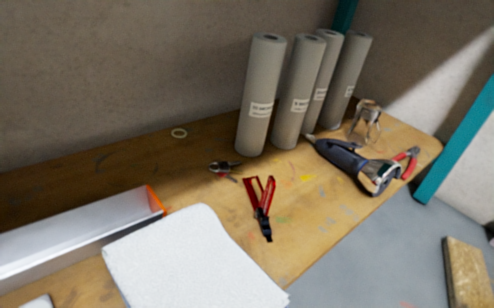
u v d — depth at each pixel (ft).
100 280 1.251
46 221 1.271
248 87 1.872
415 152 2.518
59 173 1.695
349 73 2.382
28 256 1.262
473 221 3.009
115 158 1.879
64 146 2.148
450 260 2.423
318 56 1.900
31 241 1.254
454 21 2.681
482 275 2.336
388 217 2.837
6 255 1.209
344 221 1.779
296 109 2.095
